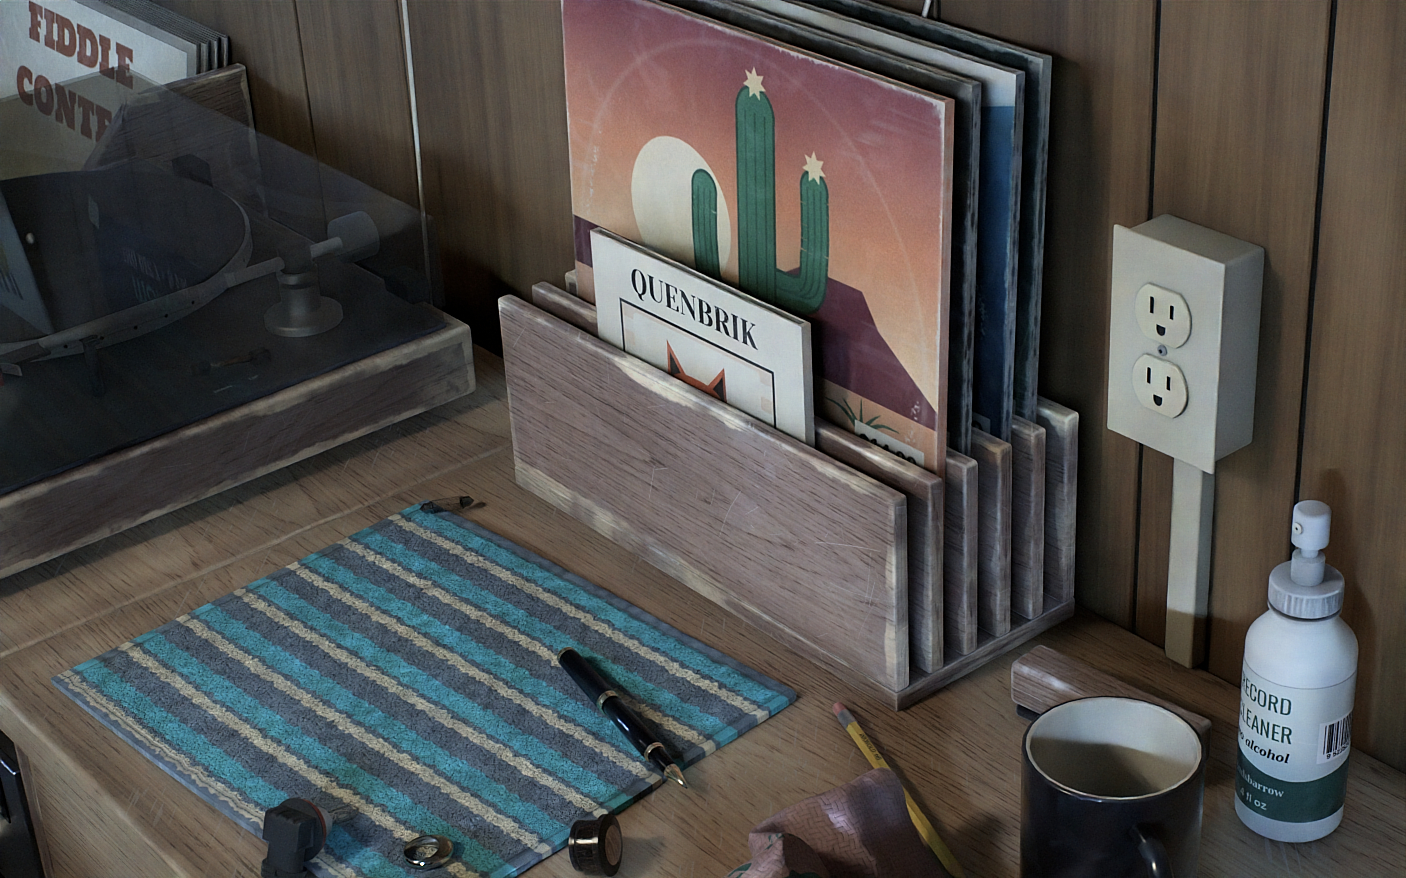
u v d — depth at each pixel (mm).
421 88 1735
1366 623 1186
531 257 1696
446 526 1456
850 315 1254
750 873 1024
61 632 1384
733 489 1314
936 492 1222
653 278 1331
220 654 1343
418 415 1598
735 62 1264
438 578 1403
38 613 1400
